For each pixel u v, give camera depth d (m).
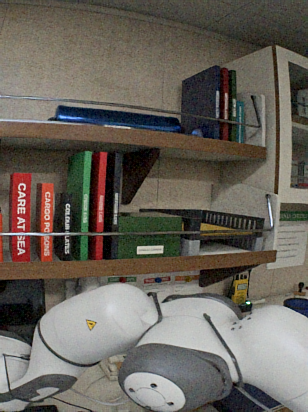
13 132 0.756
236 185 1.179
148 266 0.844
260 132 1.058
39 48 1.001
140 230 0.867
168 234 0.899
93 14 1.053
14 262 0.714
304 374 0.290
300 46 1.274
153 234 0.844
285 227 1.501
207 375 0.302
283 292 1.557
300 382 0.290
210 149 0.972
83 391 0.897
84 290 0.935
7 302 0.904
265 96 1.069
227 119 1.013
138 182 1.064
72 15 1.024
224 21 1.141
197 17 1.129
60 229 0.838
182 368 0.302
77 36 1.045
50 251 0.801
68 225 0.812
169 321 0.384
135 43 1.132
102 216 0.826
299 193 1.084
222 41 1.278
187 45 1.216
